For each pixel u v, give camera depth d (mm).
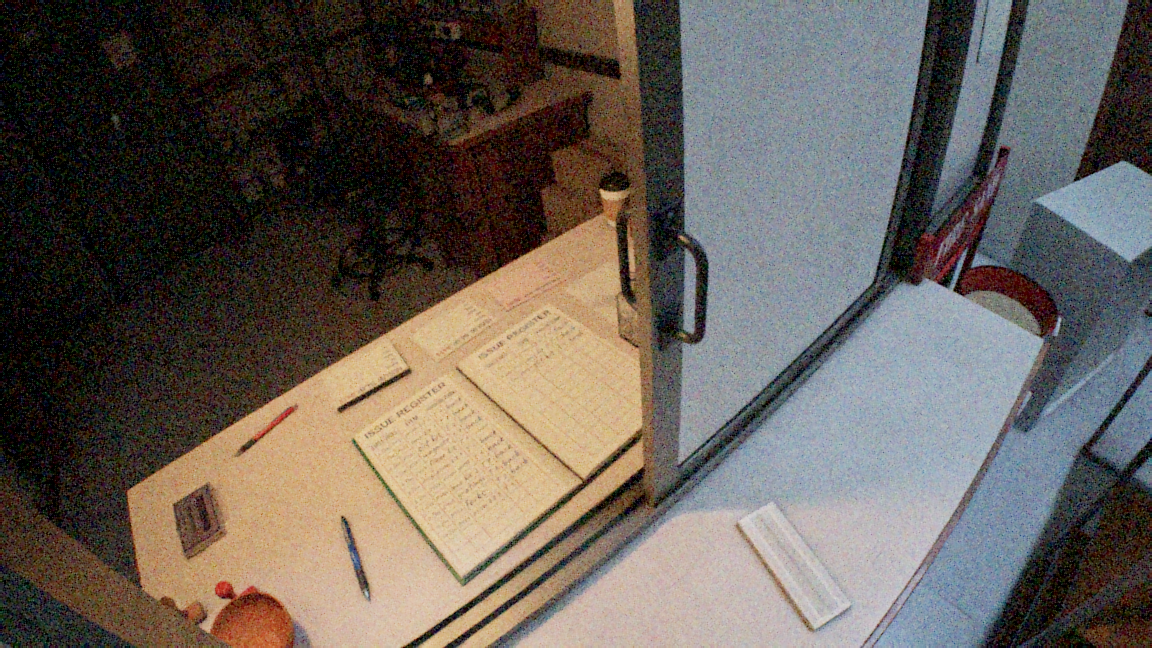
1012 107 1887
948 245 987
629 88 345
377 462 786
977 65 841
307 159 2143
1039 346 780
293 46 3351
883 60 548
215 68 3175
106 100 2455
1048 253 1345
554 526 694
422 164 2338
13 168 2239
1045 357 1447
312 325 2558
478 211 2152
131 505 771
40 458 2069
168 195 2947
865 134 597
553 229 2287
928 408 736
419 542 695
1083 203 1302
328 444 838
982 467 646
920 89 647
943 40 686
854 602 555
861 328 878
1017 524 1362
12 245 2393
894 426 725
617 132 2224
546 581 626
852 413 755
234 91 3335
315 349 2421
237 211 3365
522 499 715
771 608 571
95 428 2190
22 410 2001
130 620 279
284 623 596
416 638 574
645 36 319
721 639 554
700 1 339
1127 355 1720
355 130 2945
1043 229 1340
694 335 457
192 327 2698
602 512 688
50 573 226
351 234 3169
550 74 2368
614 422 787
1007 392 727
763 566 612
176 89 2891
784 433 750
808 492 675
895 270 959
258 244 3276
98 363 2582
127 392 2362
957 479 642
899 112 641
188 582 662
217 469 818
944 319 864
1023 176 1989
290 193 3561
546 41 2262
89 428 2195
